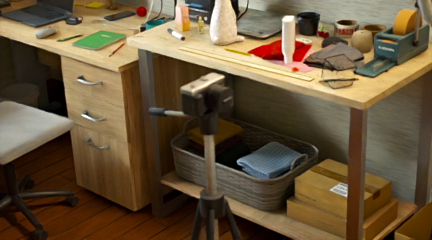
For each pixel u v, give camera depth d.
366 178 3.047
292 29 2.775
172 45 3.101
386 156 3.290
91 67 3.421
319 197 3.014
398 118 3.184
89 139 3.614
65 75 3.580
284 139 3.457
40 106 4.649
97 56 3.389
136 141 3.464
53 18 3.882
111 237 3.446
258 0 3.482
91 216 3.618
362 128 2.589
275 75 2.753
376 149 3.313
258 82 3.651
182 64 3.559
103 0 4.181
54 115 3.538
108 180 3.630
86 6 4.068
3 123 3.495
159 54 3.418
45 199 3.780
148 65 3.248
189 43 3.112
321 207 3.026
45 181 3.945
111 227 3.520
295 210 3.099
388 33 2.837
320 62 2.779
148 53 3.231
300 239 3.004
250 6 3.526
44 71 4.606
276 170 3.209
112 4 4.021
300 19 3.090
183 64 3.564
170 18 3.806
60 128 3.433
